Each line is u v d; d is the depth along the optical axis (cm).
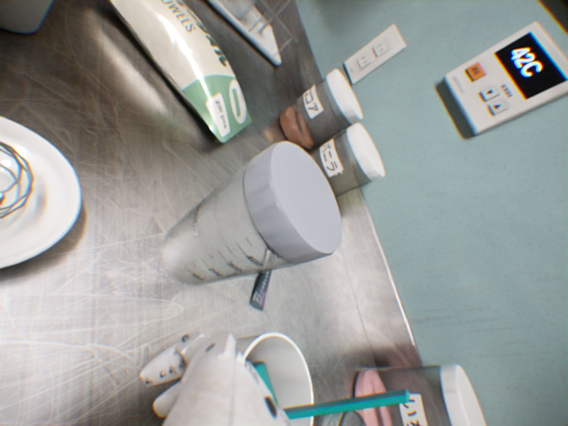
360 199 52.1
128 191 22.6
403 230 47.2
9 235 15.1
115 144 23.3
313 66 64.7
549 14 38.4
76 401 15.3
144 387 18.1
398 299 45.2
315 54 66.3
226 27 50.6
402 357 43.6
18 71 19.4
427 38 49.1
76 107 21.8
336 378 35.8
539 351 34.4
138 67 28.9
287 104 60.8
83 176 20.2
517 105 38.0
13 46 19.8
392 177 49.7
